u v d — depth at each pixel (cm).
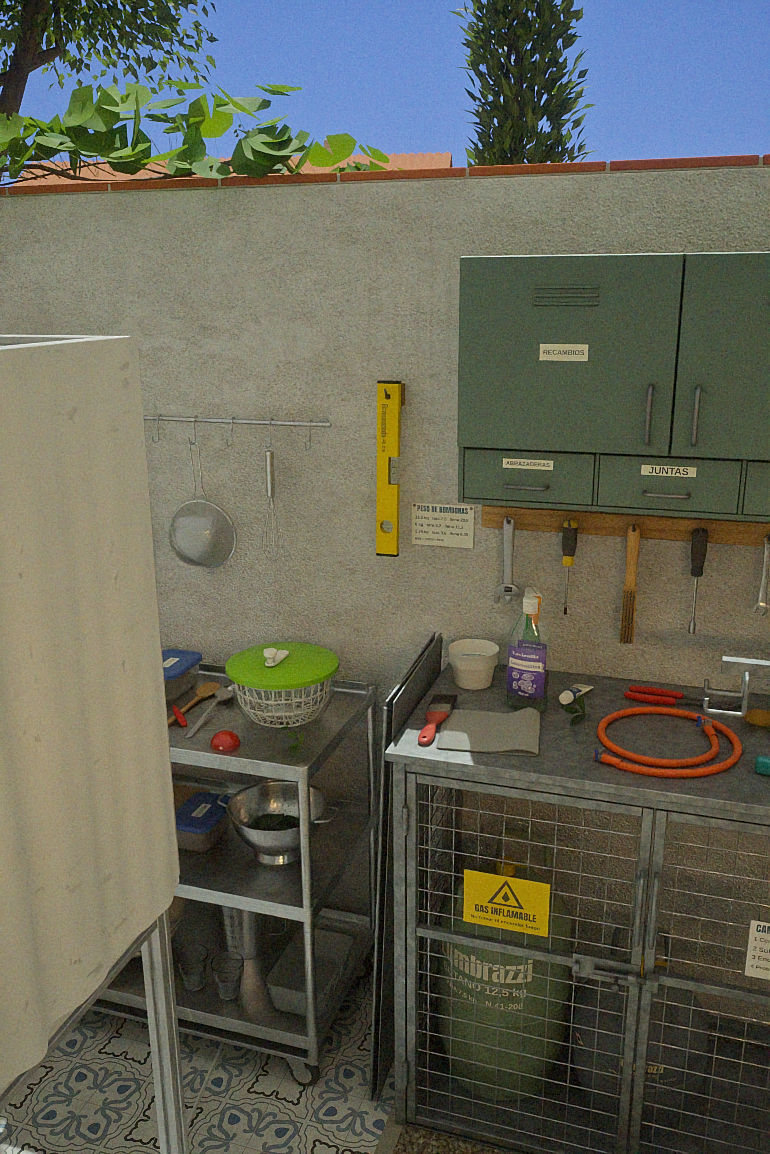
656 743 191.5
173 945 252.8
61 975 132.8
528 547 222.1
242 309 227.4
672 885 234.4
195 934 257.0
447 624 233.6
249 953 246.9
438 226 208.5
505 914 192.4
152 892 152.8
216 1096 224.0
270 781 242.0
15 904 119.4
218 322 230.2
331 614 242.5
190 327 232.8
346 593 239.6
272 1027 224.7
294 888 219.7
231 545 245.9
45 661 122.1
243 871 226.2
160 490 247.8
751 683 215.0
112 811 141.2
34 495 117.4
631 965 186.8
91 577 131.4
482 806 244.5
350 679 246.0
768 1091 223.9
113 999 233.9
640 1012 189.4
